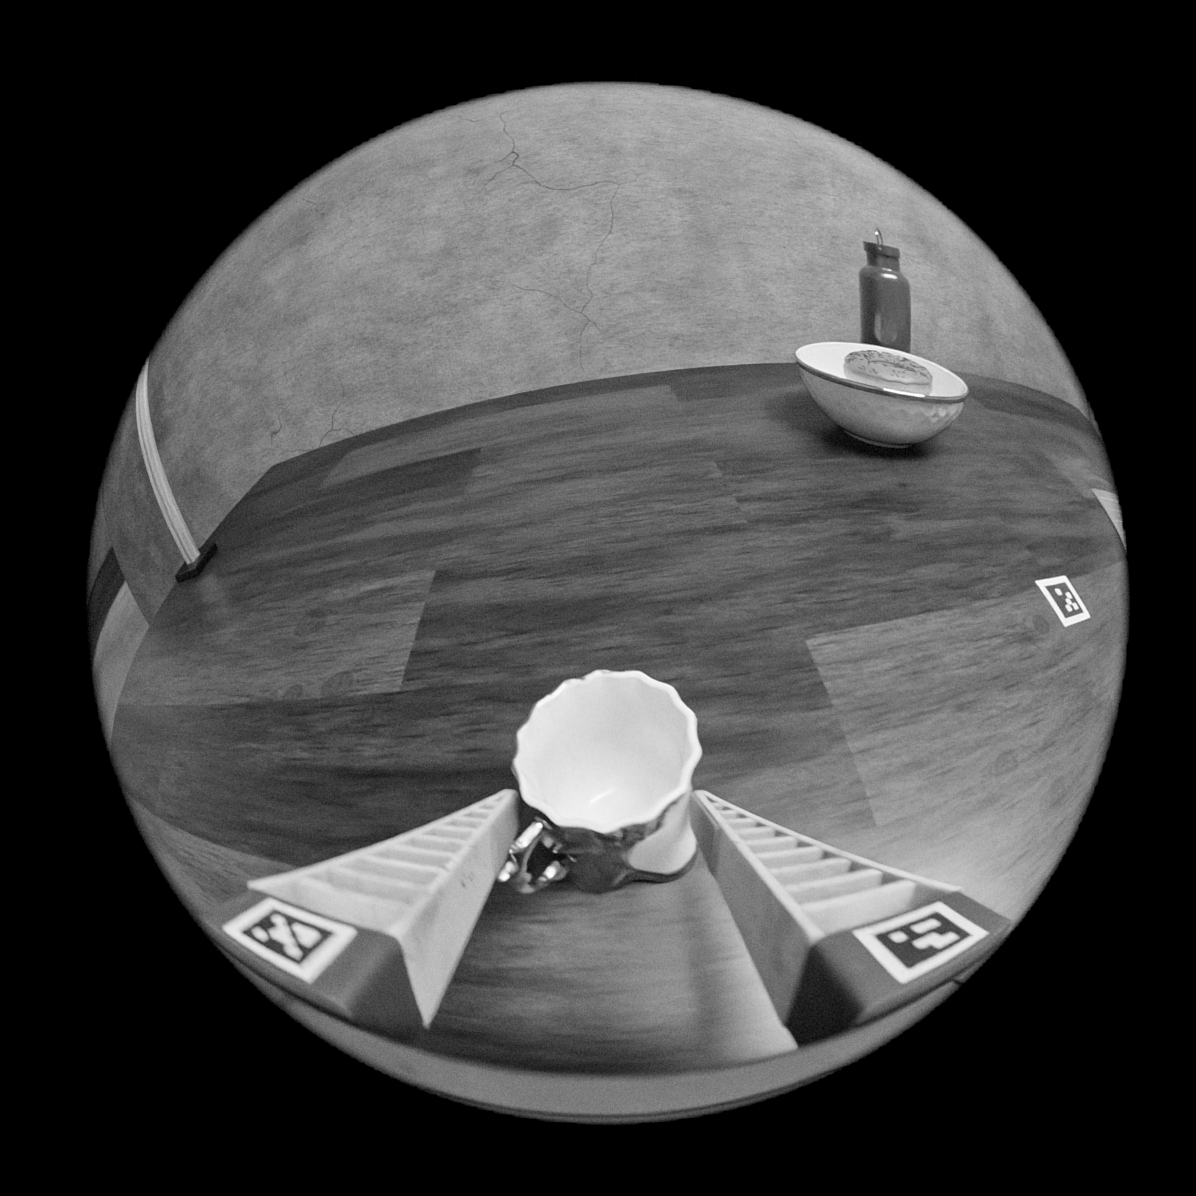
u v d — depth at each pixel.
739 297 0.672
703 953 0.155
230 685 0.306
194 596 0.429
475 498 0.454
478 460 0.525
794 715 0.233
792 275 0.637
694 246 0.614
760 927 0.078
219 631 0.364
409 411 0.781
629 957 0.158
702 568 0.329
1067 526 0.306
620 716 0.184
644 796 0.202
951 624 0.256
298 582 0.399
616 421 0.551
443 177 0.498
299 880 0.066
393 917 0.065
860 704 0.230
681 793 0.137
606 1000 0.144
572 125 0.447
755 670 0.259
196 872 0.176
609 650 0.286
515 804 0.151
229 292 0.533
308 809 0.222
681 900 0.174
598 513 0.400
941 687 0.225
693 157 0.496
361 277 0.603
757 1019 0.127
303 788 0.233
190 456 0.759
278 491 0.608
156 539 0.882
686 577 0.324
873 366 0.398
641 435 0.510
